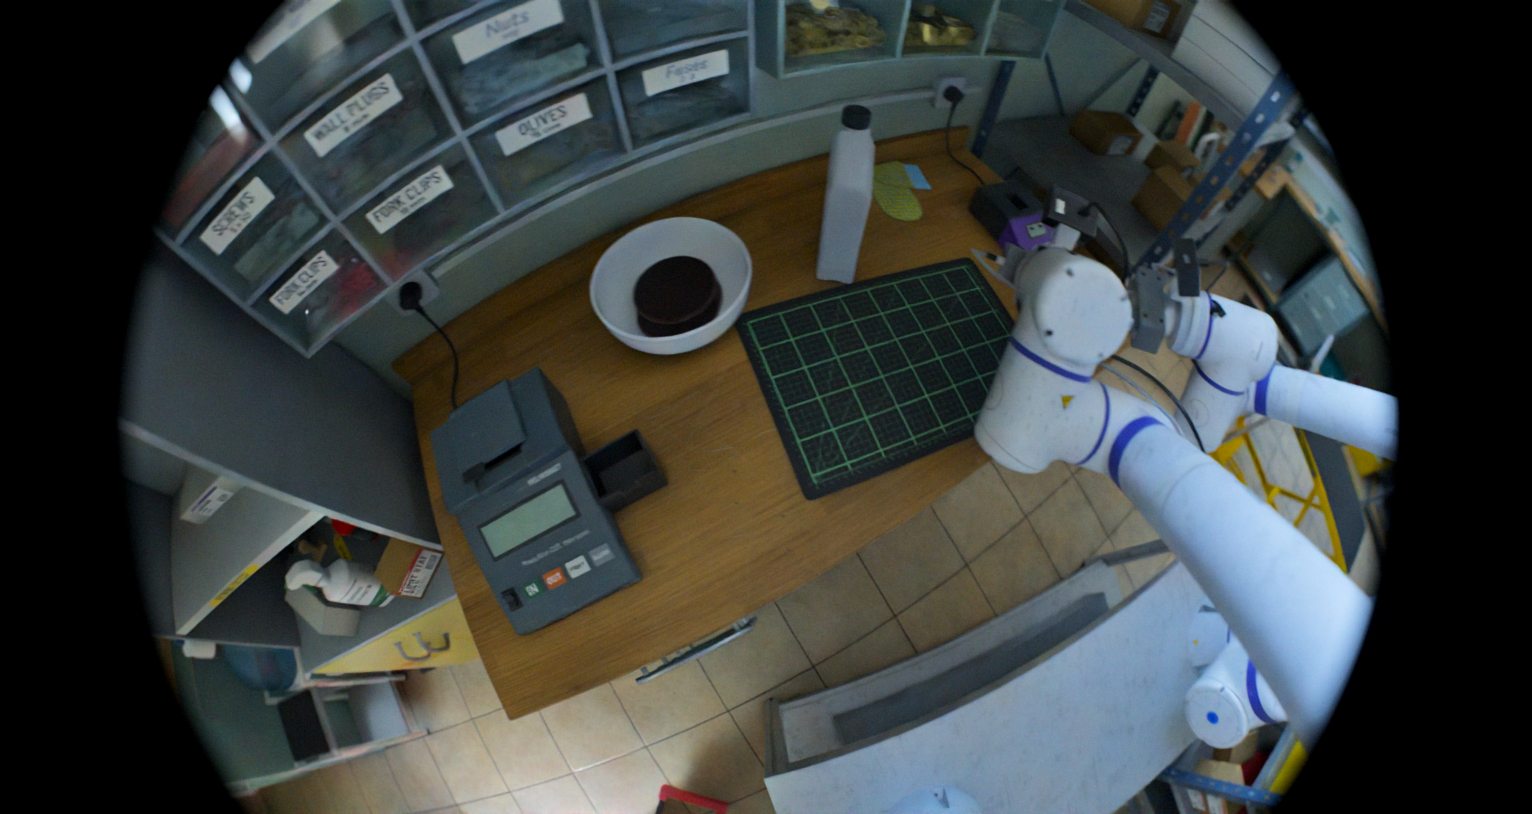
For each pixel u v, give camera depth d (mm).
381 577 570
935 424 617
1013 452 424
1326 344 725
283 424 333
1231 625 169
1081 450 399
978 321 680
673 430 625
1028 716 610
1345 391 247
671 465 607
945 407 626
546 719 1208
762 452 612
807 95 624
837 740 1068
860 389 638
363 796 985
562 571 511
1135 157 839
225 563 325
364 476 475
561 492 519
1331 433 276
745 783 1141
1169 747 531
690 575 555
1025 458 420
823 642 1312
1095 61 729
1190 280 352
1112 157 820
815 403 631
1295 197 1199
